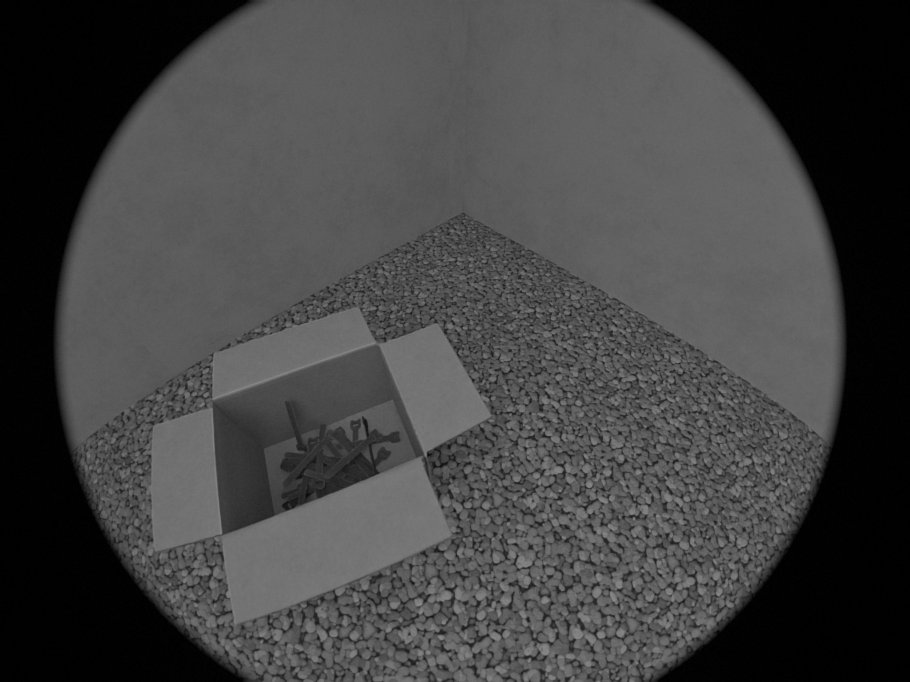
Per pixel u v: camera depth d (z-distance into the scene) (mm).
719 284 753
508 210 1120
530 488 671
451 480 682
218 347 884
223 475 492
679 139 649
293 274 929
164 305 717
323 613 534
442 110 951
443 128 994
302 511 440
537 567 582
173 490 450
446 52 840
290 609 535
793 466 670
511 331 925
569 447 723
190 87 518
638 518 629
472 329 929
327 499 451
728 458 695
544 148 897
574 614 533
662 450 714
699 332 858
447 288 1031
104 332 641
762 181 572
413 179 1033
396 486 462
